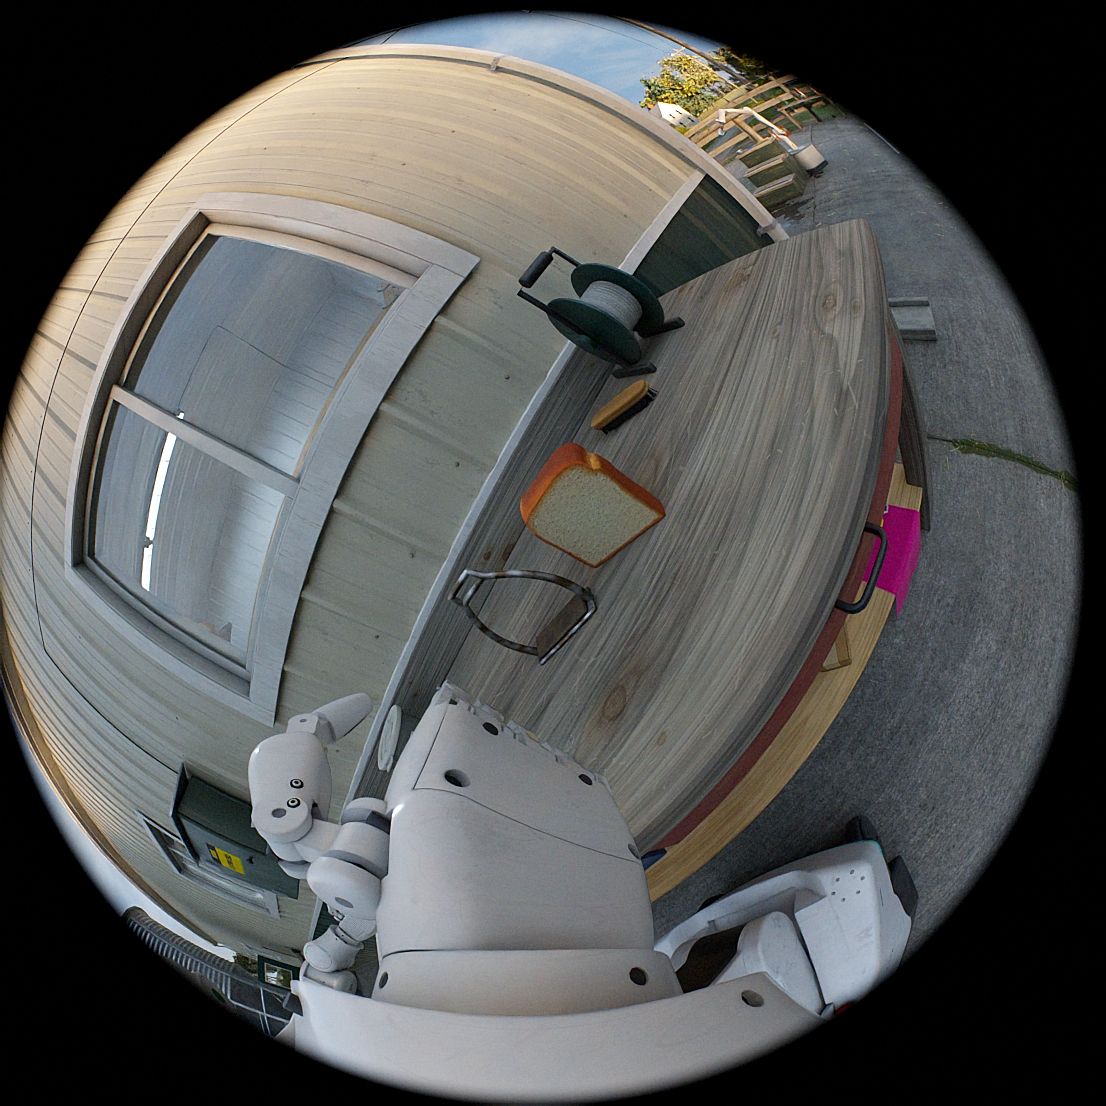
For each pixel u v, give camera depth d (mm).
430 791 58
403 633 758
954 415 391
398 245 489
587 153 496
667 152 524
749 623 219
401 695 755
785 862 477
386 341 563
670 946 338
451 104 300
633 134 472
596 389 691
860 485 167
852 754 507
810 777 581
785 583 203
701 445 344
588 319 475
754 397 289
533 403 697
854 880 174
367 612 729
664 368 485
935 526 476
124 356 298
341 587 700
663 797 207
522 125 404
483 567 730
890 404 230
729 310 372
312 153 267
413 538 706
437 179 450
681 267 703
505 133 414
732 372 332
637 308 476
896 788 337
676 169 551
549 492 344
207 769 664
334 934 256
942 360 393
